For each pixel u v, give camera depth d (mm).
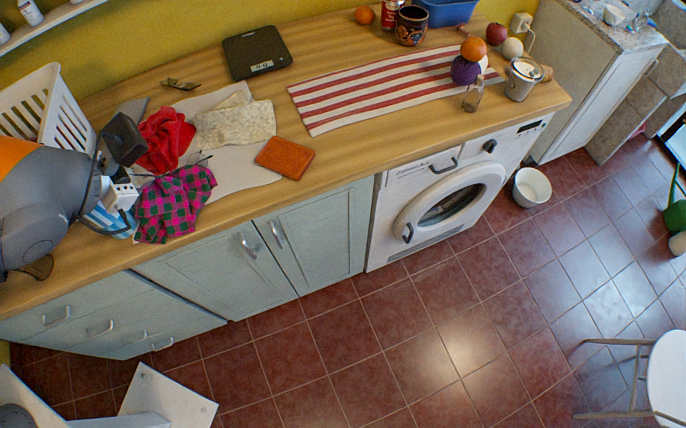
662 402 785
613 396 1183
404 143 706
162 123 719
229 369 1302
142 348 1158
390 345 1351
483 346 1335
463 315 1402
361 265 1329
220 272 856
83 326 787
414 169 805
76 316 722
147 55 823
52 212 307
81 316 733
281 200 646
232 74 797
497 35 839
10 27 545
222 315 1238
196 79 822
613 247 1529
